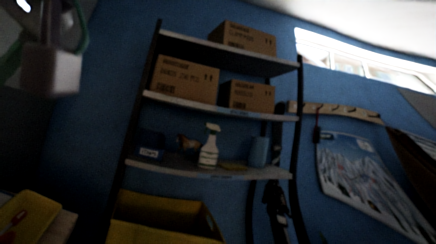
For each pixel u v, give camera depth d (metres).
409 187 1.059
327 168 1.018
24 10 0.109
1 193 0.422
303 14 1.621
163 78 0.982
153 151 0.827
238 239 0.827
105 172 0.985
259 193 0.950
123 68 1.334
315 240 0.870
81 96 1.208
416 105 1.346
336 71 1.452
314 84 1.380
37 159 0.922
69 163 0.977
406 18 1.193
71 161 0.986
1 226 0.361
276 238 0.726
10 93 0.685
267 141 0.923
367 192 0.988
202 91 0.978
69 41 1.228
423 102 1.369
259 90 0.992
